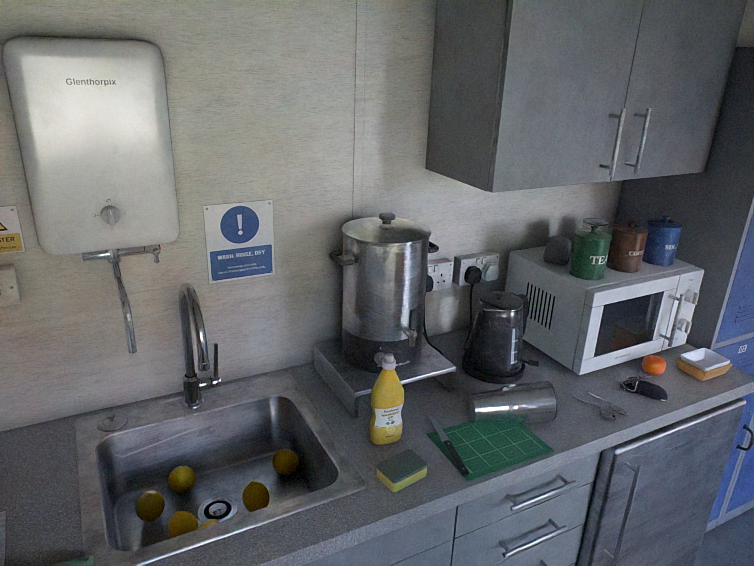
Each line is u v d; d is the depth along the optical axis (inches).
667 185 74.32
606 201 80.32
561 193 75.79
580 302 63.30
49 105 39.96
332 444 53.15
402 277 55.58
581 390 63.31
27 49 38.41
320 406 58.73
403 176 63.74
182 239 54.88
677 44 59.54
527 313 67.91
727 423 66.95
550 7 50.80
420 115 62.07
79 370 54.70
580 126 57.30
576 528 62.49
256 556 41.51
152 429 55.02
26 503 45.31
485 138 54.63
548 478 56.65
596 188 78.50
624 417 58.95
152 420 55.43
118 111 42.04
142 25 47.26
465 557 54.82
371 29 56.27
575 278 64.81
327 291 64.38
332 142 58.49
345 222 62.39
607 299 62.60
